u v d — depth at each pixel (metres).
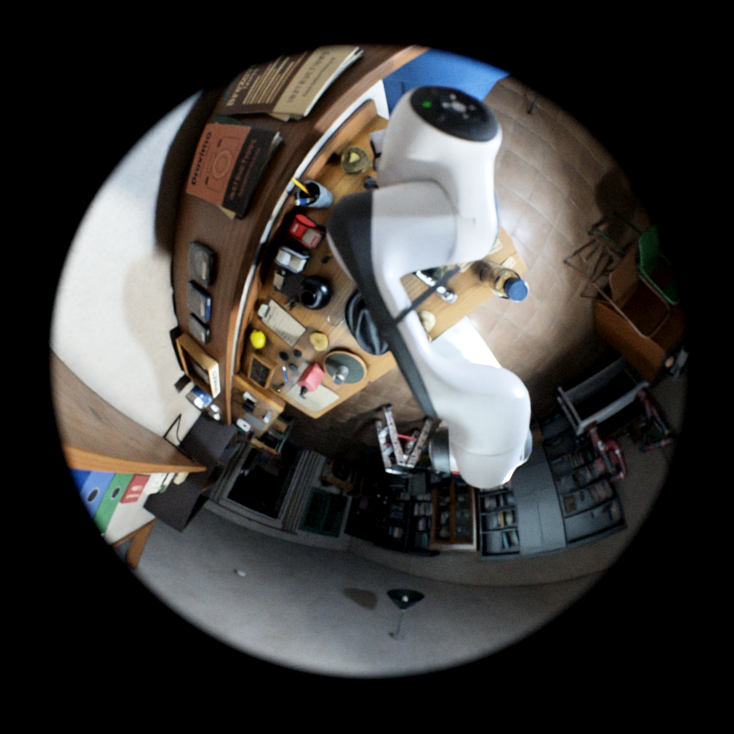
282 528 2.538
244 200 0.111
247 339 0.818
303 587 0.854
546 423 1.868
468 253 0.132
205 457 0.618
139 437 0.150
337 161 0.291
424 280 0.474
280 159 0.089
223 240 0.152
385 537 2.516
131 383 0.176
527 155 0.352
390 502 3.174
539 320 1.110
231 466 2.592
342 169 0.308
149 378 0.242
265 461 4.636
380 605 0.730
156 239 0.109
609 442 0.631
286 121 0.055
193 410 0.606
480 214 0.096
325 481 3.754
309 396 1.003
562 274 0.798
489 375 0.148
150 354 0.223
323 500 3.718
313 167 0.269
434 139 0.051
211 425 0.737
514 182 0.535
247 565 0.855
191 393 0.397
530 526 1.047
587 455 1.025
